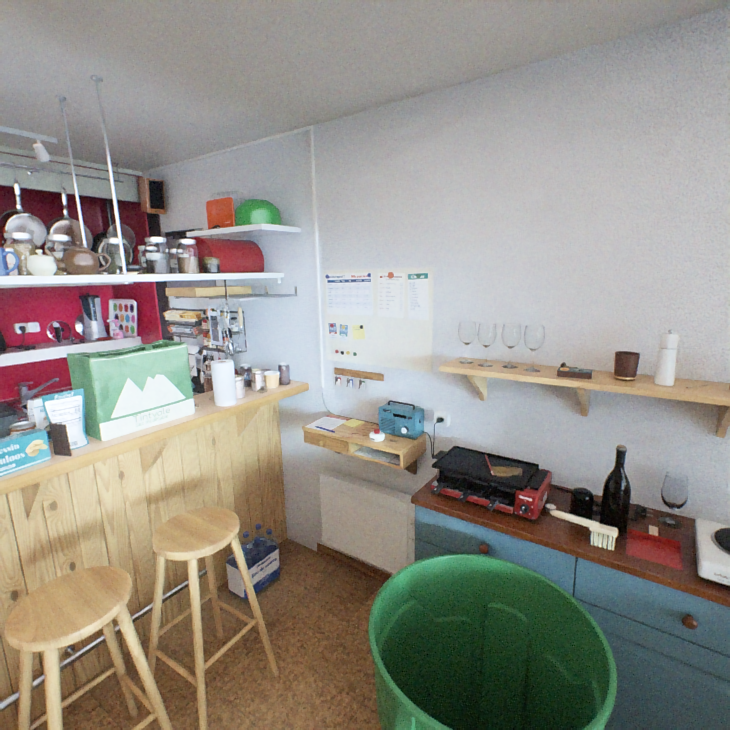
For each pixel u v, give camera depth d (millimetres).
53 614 1286
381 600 1294
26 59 1476
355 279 2166
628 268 1510
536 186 1627
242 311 2705
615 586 1344
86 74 1586
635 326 1530
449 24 1306
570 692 1262
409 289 2003
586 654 1205
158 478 2072
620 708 1409
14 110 1916
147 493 2035
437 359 1998
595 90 1471
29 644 1185
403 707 978
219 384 2060
